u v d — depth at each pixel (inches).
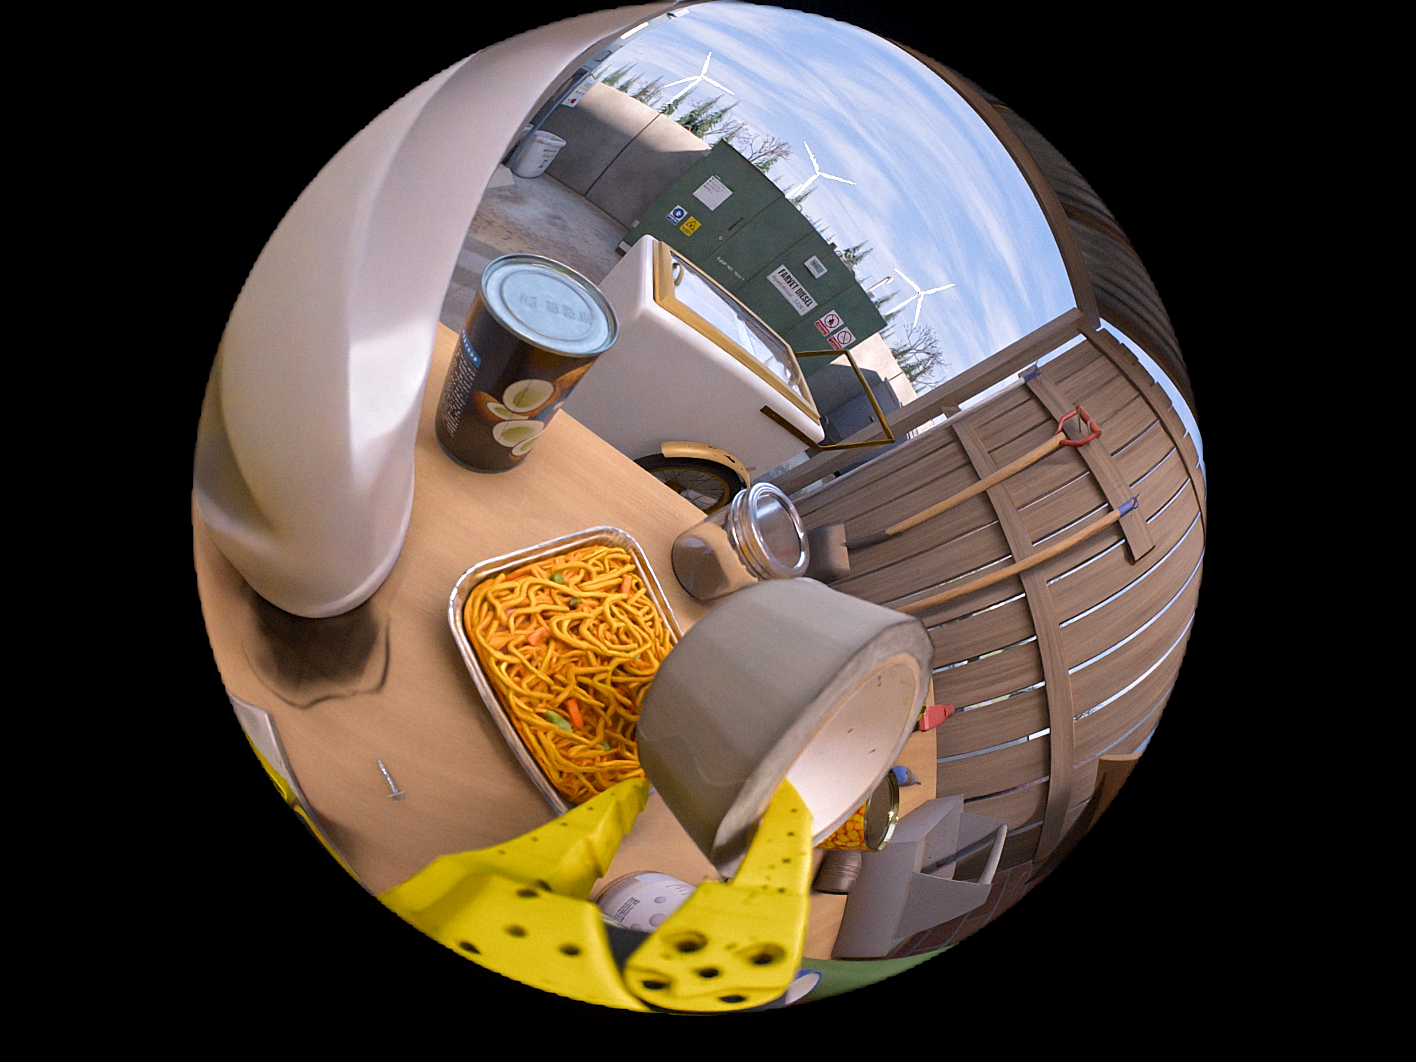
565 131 74.74
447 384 6.01
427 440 6.94
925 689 4.28
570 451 10.07
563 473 9.60
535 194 77.89
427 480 6.67
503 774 5.21
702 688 3.37
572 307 6.03
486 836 4.13
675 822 7.06
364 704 3.88
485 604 5.42
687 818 2.78
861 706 4.90
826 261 86.58
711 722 3.00
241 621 1.99
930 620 34.32
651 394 36.11
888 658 3.27
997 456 36.34
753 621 3.81
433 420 7.20
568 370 5.81
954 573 34.79
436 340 7.83
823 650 3.03
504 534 7.68
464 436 6.60
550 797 4.47
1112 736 9.12
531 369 5.37
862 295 92.26
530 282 5.45
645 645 7.20
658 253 34.10
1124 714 9.10
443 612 5.95
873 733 4.54
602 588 7.41
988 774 19.13
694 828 2.66
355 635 4.32
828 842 7.62
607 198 100.03
